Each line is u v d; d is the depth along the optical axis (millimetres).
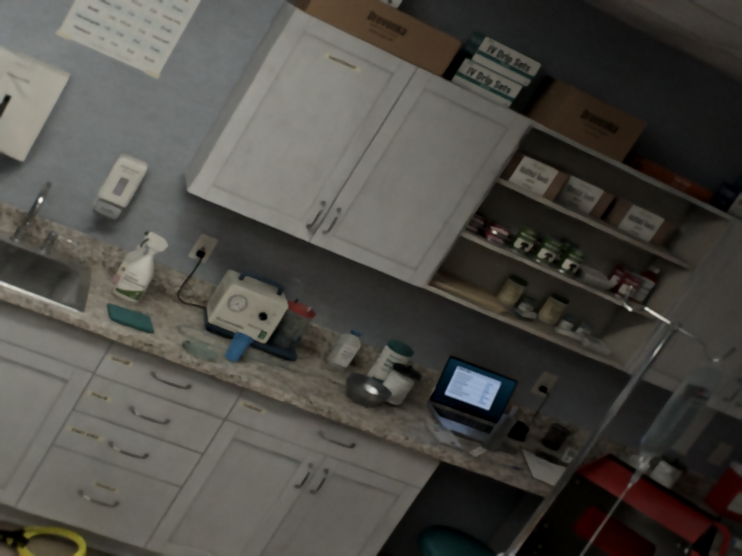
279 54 3785
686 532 3656
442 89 3917
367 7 3820
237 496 4041
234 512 4061
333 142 3928
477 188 4064
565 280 4283
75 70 4013
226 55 4079
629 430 4912
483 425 4524
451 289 4236
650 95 4392
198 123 4148
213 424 3918
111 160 4145
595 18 4250
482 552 4412
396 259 4117
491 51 4014
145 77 4061
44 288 4112
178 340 3891
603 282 4382
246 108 3830
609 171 4464
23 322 3681
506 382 4592
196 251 4307
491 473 4128
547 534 3700
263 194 3953
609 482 3788
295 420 3963
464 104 3948
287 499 4069
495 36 4213
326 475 4028
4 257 4053
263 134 3879
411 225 4081
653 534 3560
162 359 3804
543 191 4184
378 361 4431
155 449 3916
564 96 4057
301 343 4492
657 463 4871
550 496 2709
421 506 4876
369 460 4067
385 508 4157
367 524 4169
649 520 3567
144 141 4140
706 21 3202
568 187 4348
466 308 4583
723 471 5067
